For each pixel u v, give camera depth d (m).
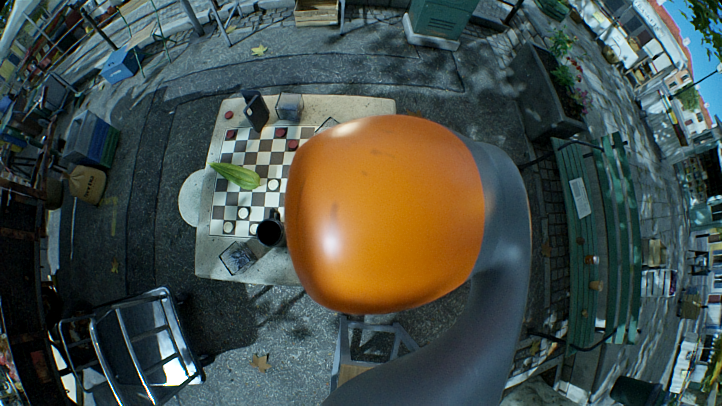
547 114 1.433
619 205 1.036
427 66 1.765
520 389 1.400
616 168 1.038
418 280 0.103
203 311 1.330
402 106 1.672
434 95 1.719
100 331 0.916
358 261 0.093
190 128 1.495
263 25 1.701
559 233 1.677
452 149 0.109
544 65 1.383
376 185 0.091
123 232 1.319
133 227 1.338
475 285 0.169
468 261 0.118
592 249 1.194
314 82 1.636
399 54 1.757
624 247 0.990
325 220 0.092
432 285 0.110
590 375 1.136
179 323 1.041
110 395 1.009
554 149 1.273
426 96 1.709
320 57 1.680
